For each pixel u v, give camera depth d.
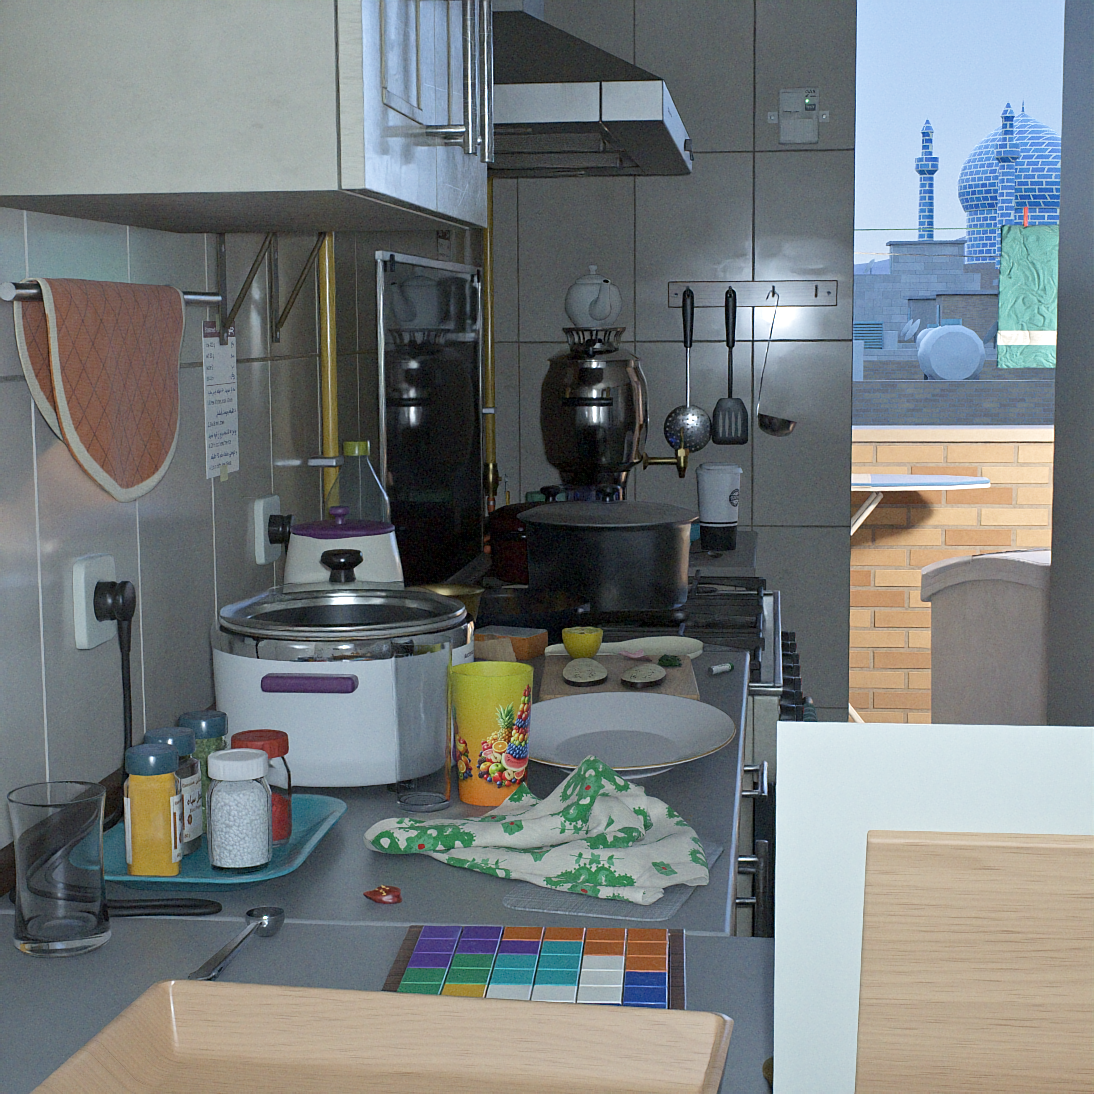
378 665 1.759
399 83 1.478
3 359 1.531
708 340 4.014
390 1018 1.126
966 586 4.978
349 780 1.776
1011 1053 0.888
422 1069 1.118
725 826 1.682
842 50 3.907
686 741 1.979
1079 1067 0.889
